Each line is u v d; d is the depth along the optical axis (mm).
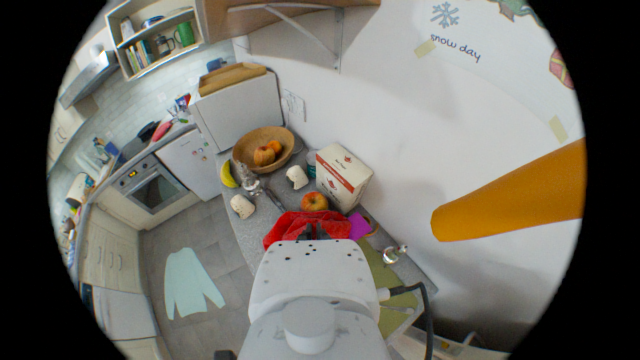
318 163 373
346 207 367
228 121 511
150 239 988
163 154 780
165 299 622
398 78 173
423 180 218
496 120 85
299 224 335
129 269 513
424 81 144
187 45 630
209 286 839
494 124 88
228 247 1105
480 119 102
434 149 178
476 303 133
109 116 492
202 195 1271
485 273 124
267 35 409
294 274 90
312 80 351
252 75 472
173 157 856
